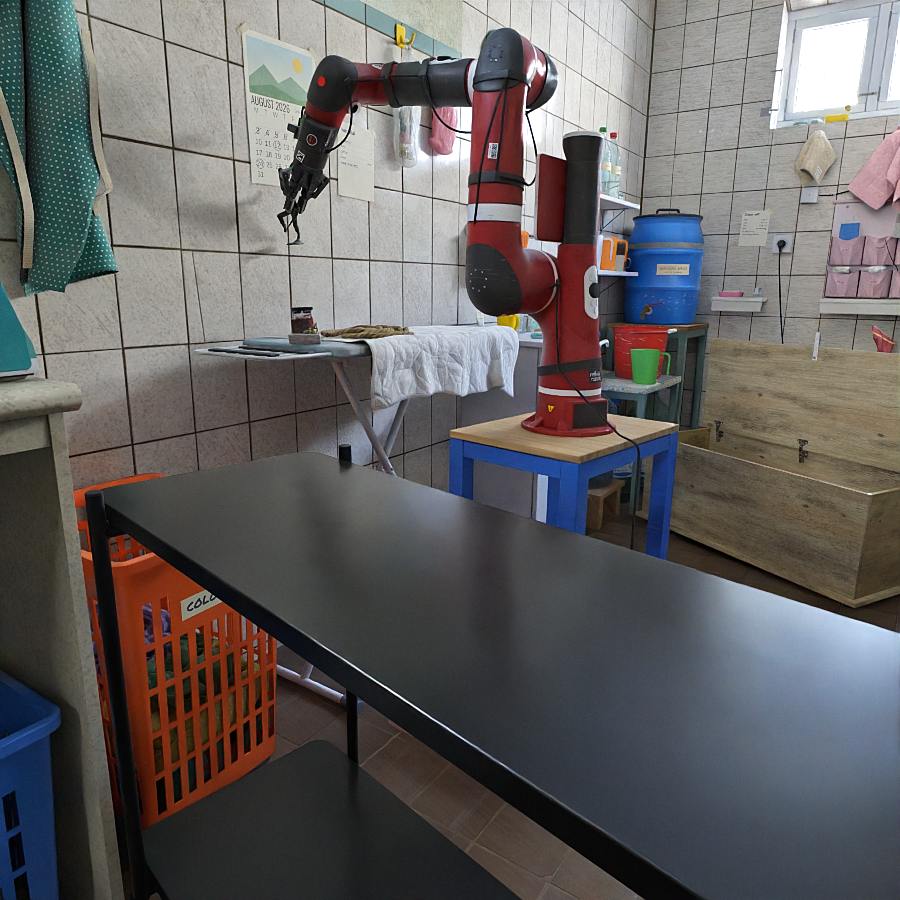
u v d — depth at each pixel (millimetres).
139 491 613
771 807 246
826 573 2227
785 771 264
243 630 1785
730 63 3343
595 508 2842
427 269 2220
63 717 949
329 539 502
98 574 577
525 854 1220
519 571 448
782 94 3337
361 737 1532
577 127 2963
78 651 881
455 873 662
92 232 1268
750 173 3384
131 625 1016
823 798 250
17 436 783
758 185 3374
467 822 1292
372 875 659
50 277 1194
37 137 1142
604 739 282
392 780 1400
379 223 1998
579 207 1372
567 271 1407
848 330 3273
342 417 1984
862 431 2421
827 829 236
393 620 381
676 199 3605
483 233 1282
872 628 377
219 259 1566
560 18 2705
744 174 3400
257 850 687
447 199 2256
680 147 3545
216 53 1485
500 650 350
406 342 1564
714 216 3515
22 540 915
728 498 2553
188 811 737
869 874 218
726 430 2954
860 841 231
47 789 907
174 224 1460
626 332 3144
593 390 1445
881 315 3186
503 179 1251
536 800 255
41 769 894
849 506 2134
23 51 1166
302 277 1781
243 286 1631
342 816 732
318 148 1476
